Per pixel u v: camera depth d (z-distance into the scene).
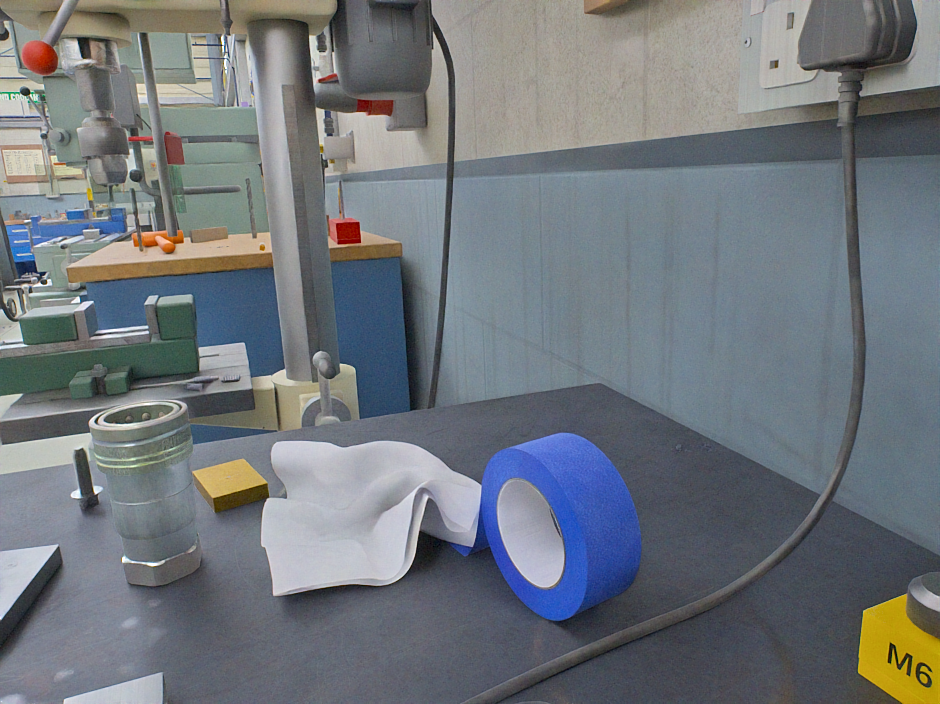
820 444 0.486
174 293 1.323
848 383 0.457
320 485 0.460
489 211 1.029
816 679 0.311
